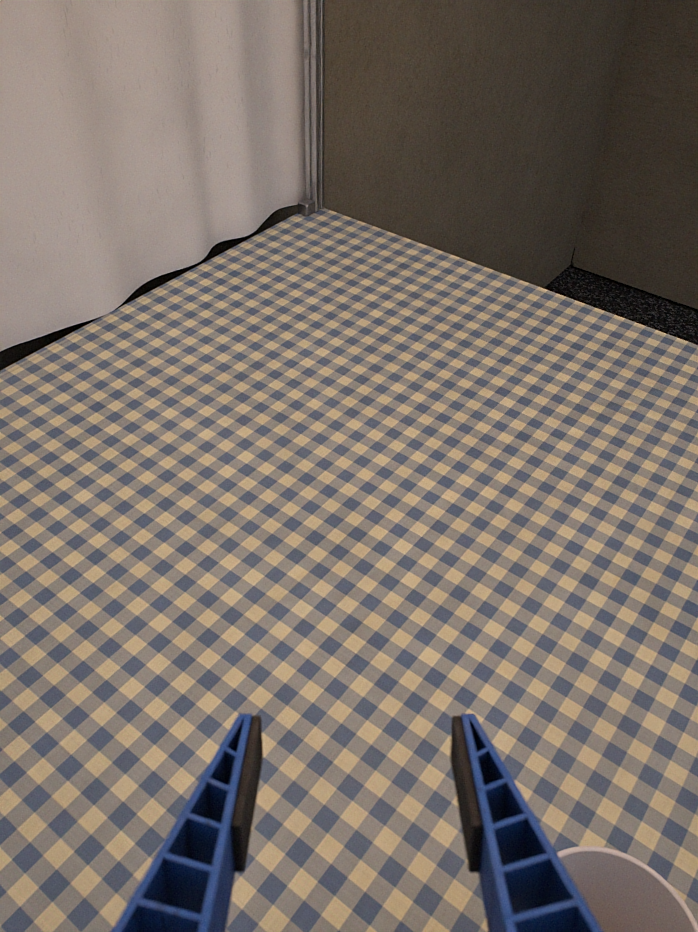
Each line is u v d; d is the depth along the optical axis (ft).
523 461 2.495
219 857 0.445
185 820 0.473
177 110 2.924
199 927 0.402
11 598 2.049
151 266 3.221
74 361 2.820
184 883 0.446
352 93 3.990
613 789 1.719
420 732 1.805
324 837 1.627
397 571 2.152
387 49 4.064
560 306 3.189
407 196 4.874
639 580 2.152
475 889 1.562
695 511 2.353
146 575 2.117
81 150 2.653
